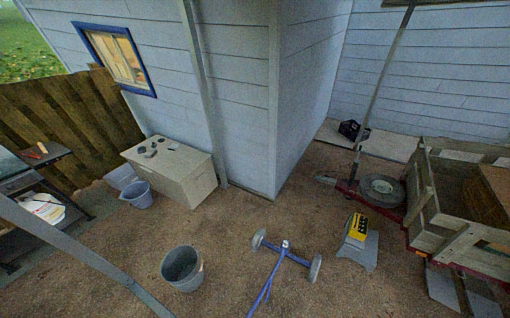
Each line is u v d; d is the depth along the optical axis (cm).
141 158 226.7
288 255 177.4
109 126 260.9
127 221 223.4
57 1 222.3
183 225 218.7
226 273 179.0
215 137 212.0
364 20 300.2
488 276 146.4
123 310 159.5
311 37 182.4
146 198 228.1
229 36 145.3
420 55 293.3
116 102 259.4
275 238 205.9
